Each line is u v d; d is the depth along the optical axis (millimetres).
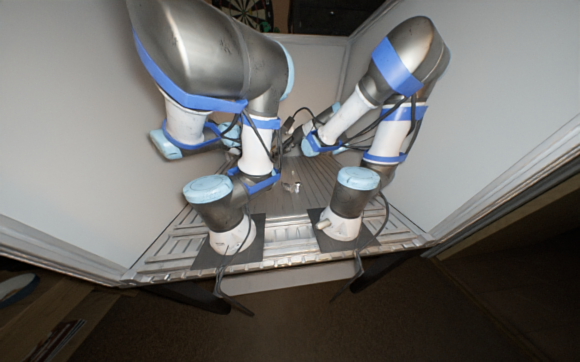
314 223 405
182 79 109
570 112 203
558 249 1094
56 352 590
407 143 457
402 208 497
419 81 187
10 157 198
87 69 290
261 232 378
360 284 736
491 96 275
